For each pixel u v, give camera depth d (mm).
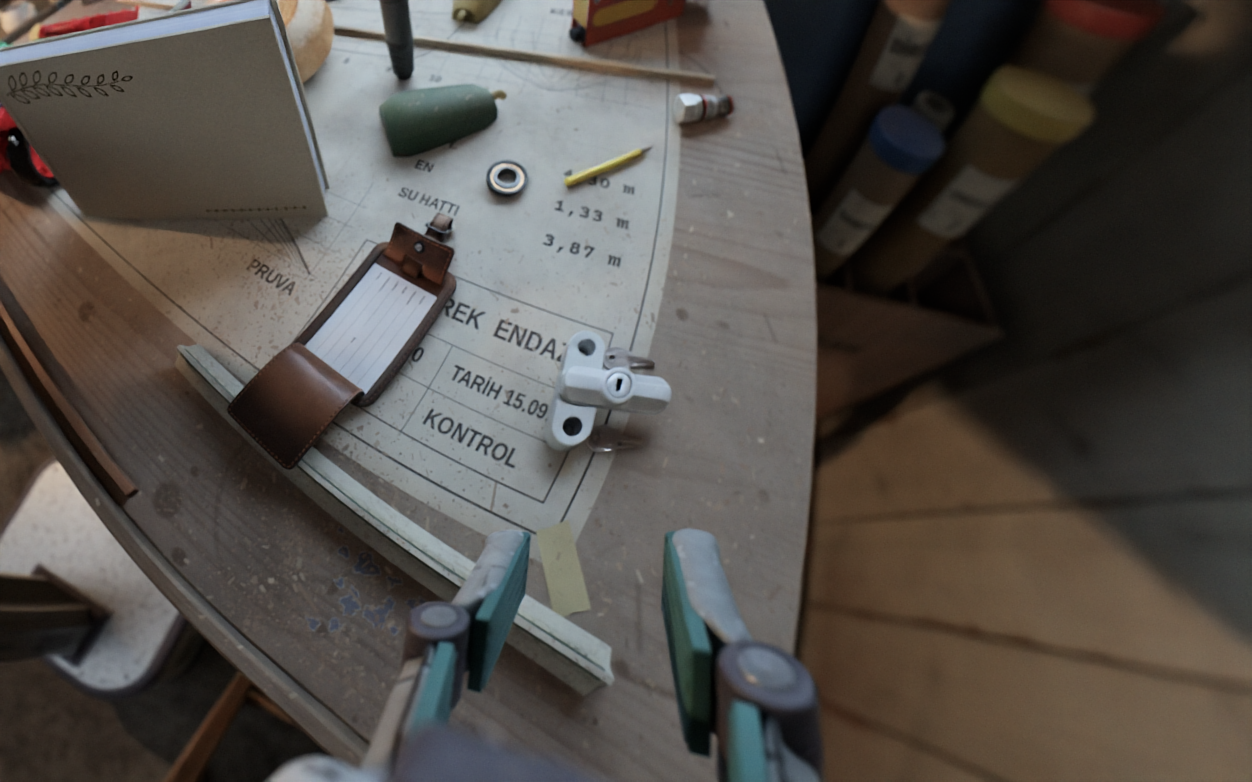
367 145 399
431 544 121
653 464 93
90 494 200
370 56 505
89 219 451
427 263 264
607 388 132
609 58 336
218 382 246
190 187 377
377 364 228
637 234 205
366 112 435
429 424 185
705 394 101
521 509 116
